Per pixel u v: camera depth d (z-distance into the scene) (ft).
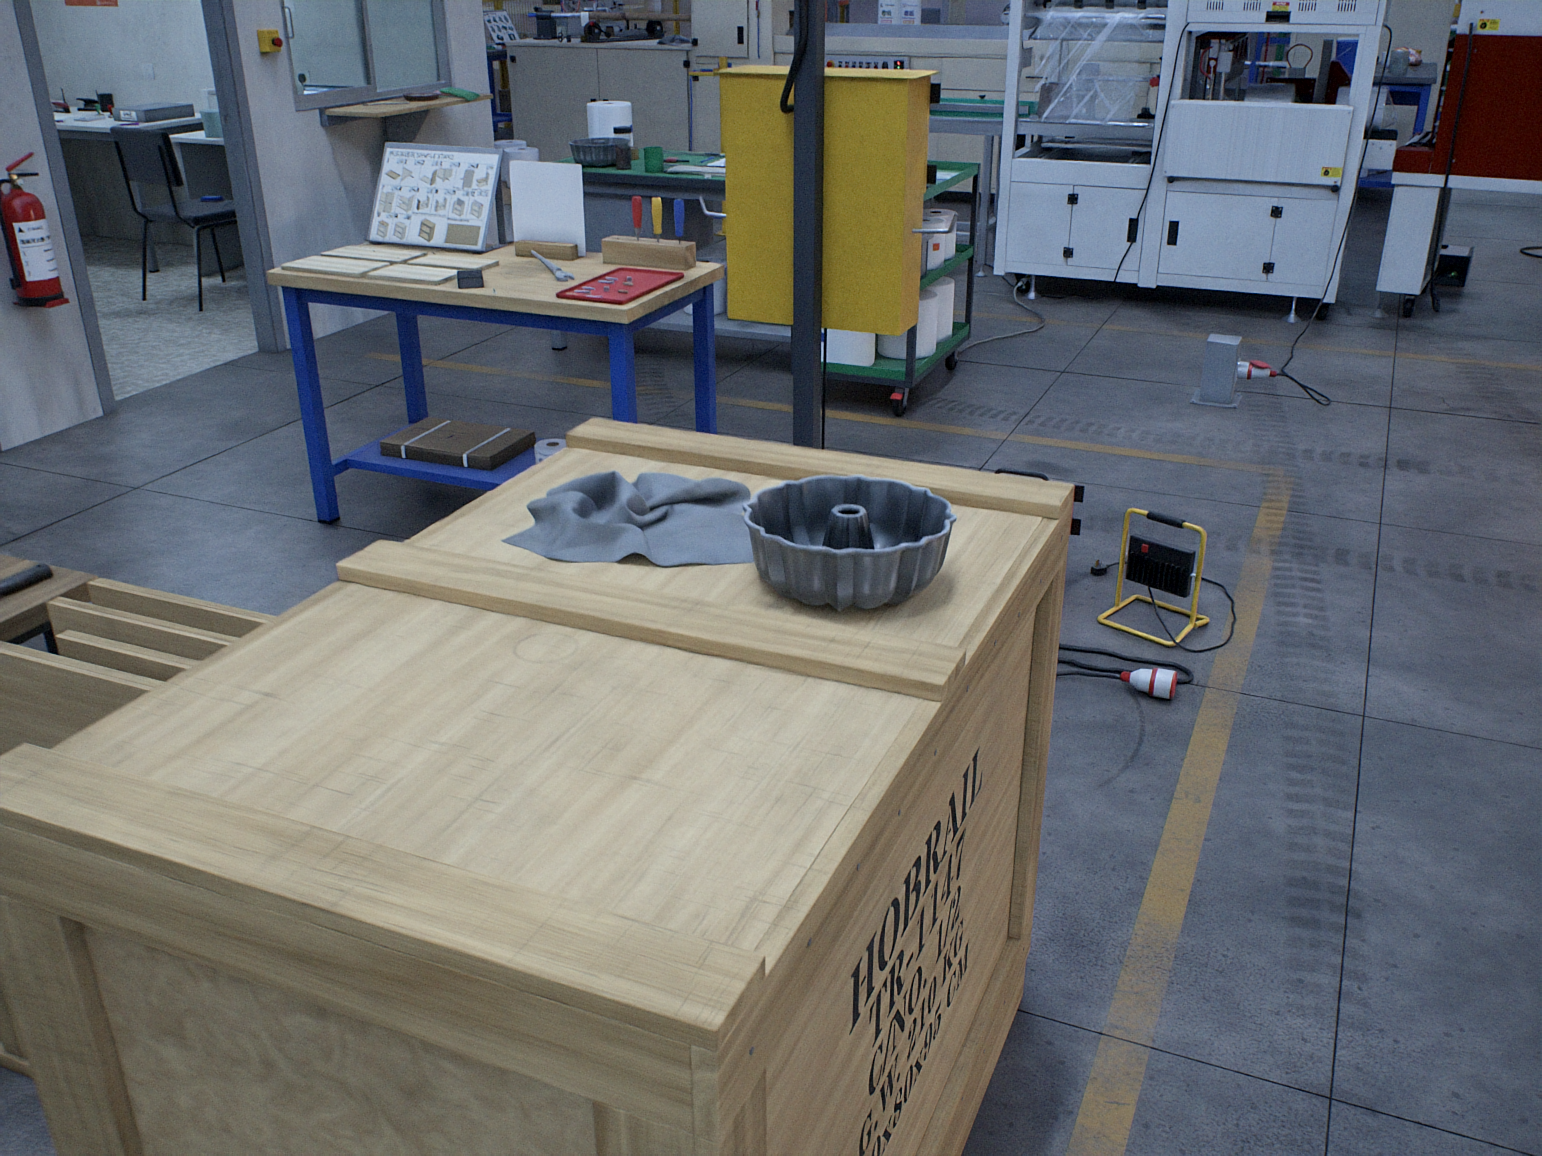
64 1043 4.523
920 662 4.911
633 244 13.196
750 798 4.263
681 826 4.130
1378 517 14.306
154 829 4.006
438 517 14.440
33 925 4.310
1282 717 10.633
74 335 17.073
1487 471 15.526
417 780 4.365
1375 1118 7.009
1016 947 7.276
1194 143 21.084
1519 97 19.803
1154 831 9.279
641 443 7.081
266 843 3.940
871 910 4.663
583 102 33.982
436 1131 3.996
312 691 4.889
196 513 14.577
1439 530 13.983
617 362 12.088
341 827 4.134
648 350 20.334
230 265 25.591
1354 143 20.300
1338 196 20.676
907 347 16.913
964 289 23.804
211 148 24.724
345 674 5.002
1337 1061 7.367
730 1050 3.368
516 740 4.581
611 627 5.258
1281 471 15.557
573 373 19.264
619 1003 3.352
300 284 13.070
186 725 4.680
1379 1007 7.738
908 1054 5.571
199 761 4.473
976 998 6.797
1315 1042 7.495
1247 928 8.363
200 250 22.419
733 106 11.687
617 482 6.206
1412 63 31.947
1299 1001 7.785
